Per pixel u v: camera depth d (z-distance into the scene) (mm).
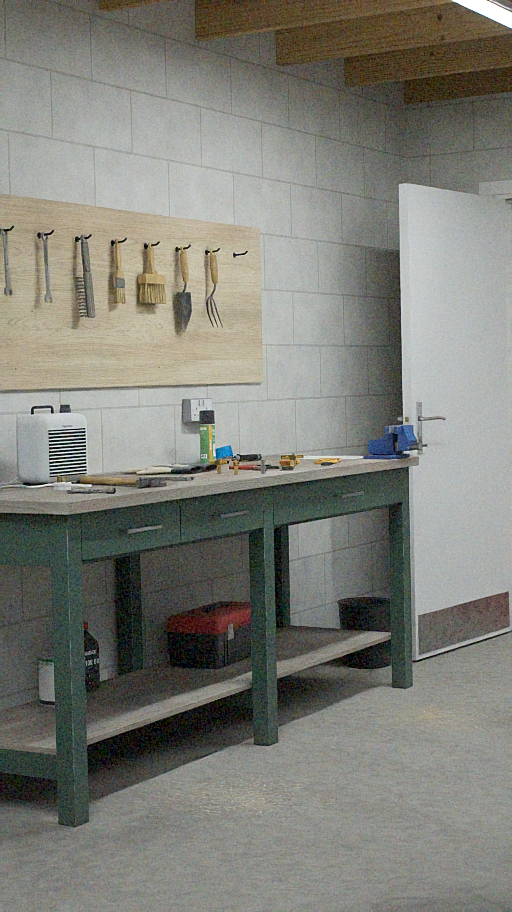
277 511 5220
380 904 3617
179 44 5814
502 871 3835
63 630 4281
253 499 5088
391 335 7339
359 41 6216
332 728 5423
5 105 4975
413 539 6578
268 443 6381
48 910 3629
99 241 5379
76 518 4291
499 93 7212
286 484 5270
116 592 5495
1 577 4969
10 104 4995
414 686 6114
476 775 4749
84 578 5338
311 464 5690
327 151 6796
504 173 7219
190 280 5862
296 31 6361
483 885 3734
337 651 5750
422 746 5132
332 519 6852
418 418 6580
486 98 7246
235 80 6150
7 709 4869
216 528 4899
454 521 6854
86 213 5316
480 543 7050
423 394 6627
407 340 6544
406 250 6525
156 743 5261
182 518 4735
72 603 4278
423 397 6627
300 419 6605
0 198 4936
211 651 5449
